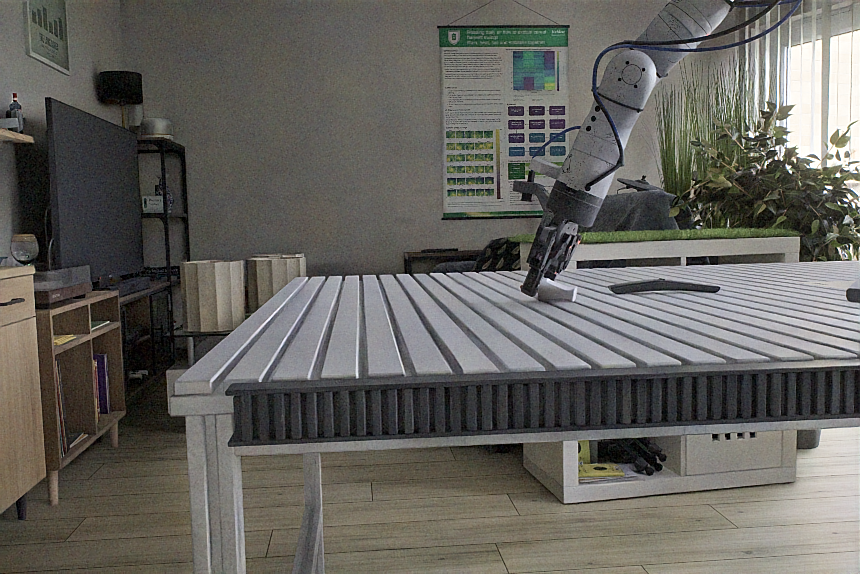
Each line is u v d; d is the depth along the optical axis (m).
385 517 2.399
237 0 5.105
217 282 3.318
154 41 5.079
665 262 2.572
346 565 2.070
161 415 3.767
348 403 0.636
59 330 2.858
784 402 0.668
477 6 5.246
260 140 5.189
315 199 5.253
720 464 2.556
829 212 2.781
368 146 5.256
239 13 5.112
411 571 2.025
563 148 5.369
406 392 0.638
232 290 3.361
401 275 1.855
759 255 2.674
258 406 0.630
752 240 2.512
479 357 0.730
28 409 2.383
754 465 2.580
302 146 5.217
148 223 5.168
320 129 5.218
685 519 2.325
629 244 2.434
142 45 5.074
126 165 4.231
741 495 2.511
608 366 0.681
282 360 0.740
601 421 0.657
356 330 0.933
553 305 1.175
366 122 5.242
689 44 1.114
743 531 2.227
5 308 2.248
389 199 5.297
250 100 5.163
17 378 2.313
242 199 5.210
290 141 5.207
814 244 2.668
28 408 2.384
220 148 5.170
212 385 0.657
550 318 1.027
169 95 5.114
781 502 2.442
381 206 5.296
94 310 3.219
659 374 0.653
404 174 5.292
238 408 0.631
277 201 5.231
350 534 2.275
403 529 2.302
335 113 5.219
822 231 2.785
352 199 5.275
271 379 0.660
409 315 1.068
